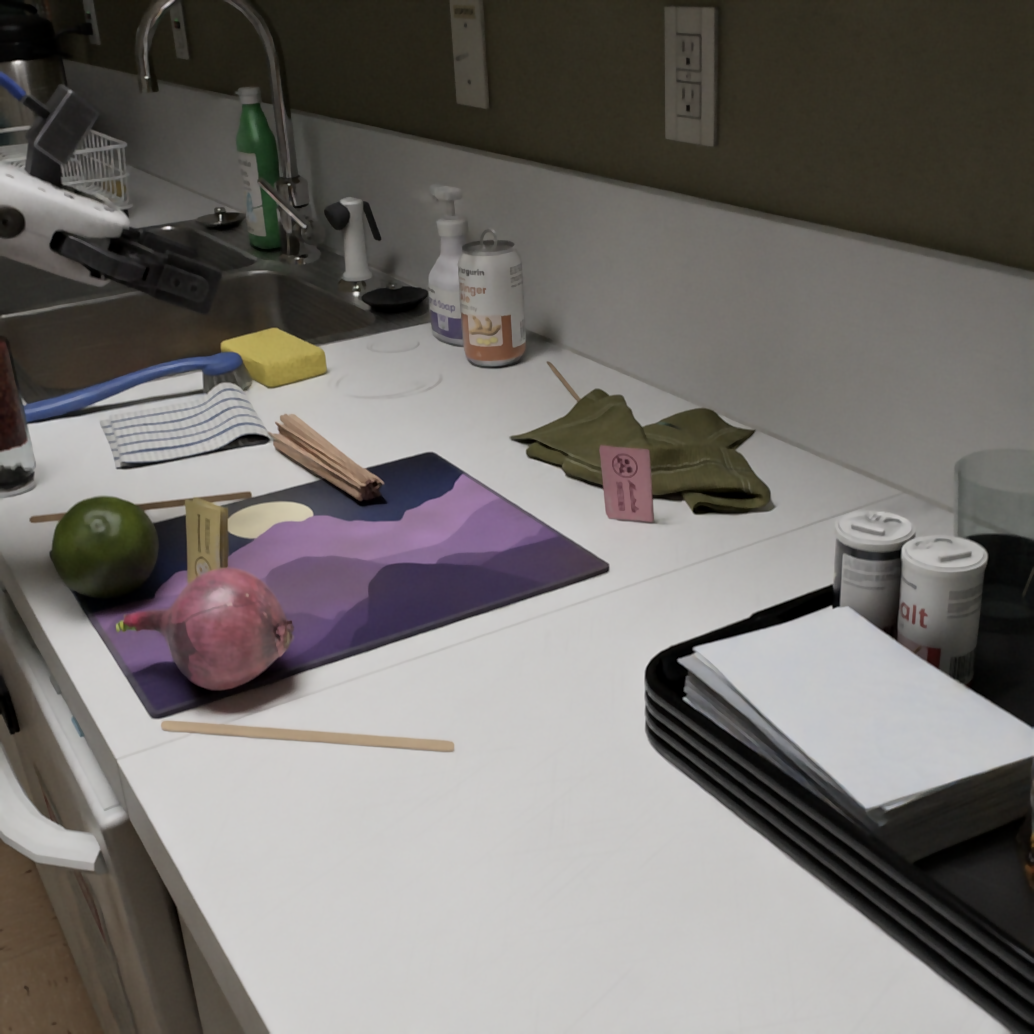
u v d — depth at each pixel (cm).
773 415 113.6
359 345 146.1
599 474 105.0
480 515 101.3
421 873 64.0
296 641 84.8
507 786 70.1
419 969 58.1
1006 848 62.4
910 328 97.2
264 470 113.5
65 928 172.0
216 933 60.9
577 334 138.2
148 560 89.7
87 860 82.5
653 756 71.8
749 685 68.5
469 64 146.1
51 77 250.3
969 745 62.6
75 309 169.9
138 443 119.1
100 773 82.9
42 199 80.5
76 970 187.3
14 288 202.9
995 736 63.2
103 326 172.4
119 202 223.8
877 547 73.6
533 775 70.8
